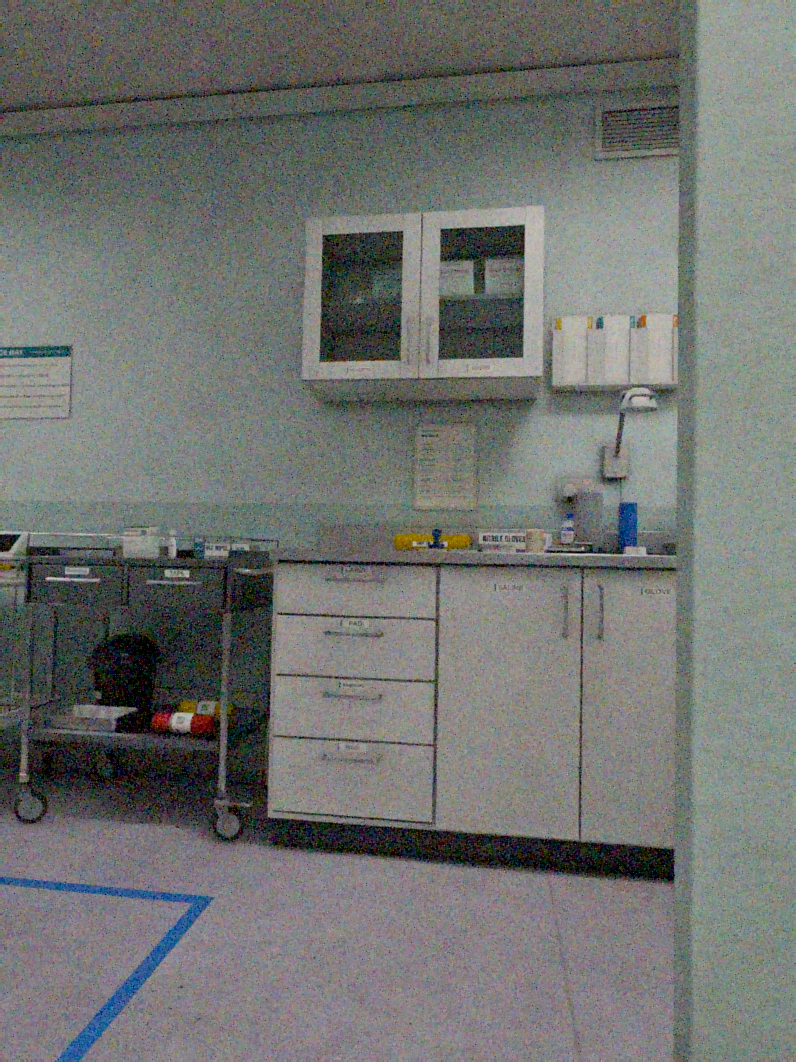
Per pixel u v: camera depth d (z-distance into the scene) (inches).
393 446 104.13
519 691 77.09
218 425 108.32
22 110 113.85
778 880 15.14
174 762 107.20
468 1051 49.14
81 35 96.96
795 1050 14.97
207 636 107.32
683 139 17.02
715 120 15.92
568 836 75.76
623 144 100.57
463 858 79.98
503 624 77.61
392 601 79.77
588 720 75.90
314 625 81.01
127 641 97.17
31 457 112.82
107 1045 49.00
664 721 74.74
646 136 99.90
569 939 63.88
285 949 61.33
